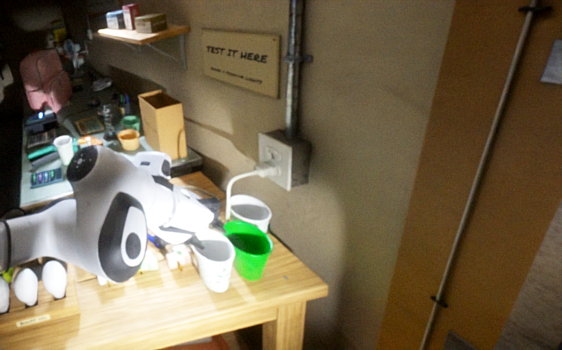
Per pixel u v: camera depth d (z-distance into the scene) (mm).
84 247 326
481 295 317
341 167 455
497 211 287
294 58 464
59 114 1577
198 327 504
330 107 445
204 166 908
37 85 1559
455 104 296
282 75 518
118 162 368
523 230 273
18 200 1991
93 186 343
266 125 592
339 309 536
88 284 610
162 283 570
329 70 431
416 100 339
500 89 264
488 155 283
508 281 293
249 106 626
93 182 343
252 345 920
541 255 220
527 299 234
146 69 1175
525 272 280
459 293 336
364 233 447
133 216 330
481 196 295
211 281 522
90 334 518
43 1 3305
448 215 326
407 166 366
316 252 553
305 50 461
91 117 1397
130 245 313
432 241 348
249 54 577
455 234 325
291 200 580
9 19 3345
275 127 569
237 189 761
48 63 1636
